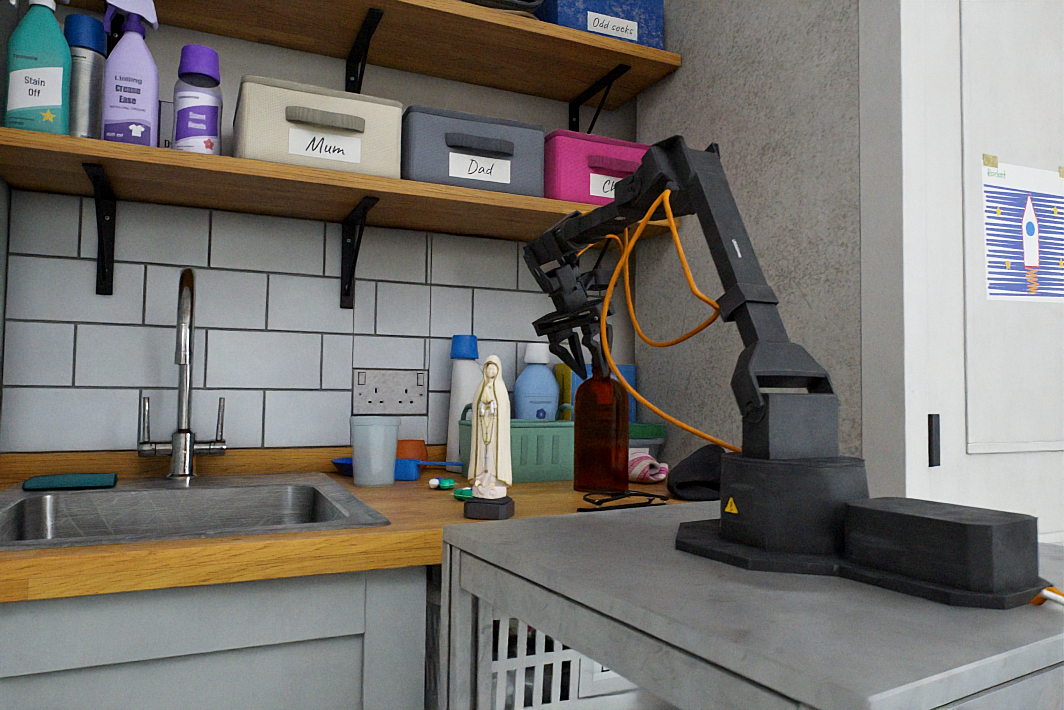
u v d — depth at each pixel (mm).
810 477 608
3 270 1167
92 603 704
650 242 1515
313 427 1366
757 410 647
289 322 1356
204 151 1121
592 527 749
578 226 980
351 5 1219
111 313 1238
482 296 1514
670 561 605
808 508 606
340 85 1419
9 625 677
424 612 837
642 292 1536
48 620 689
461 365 1396
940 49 1016
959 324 1011
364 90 1438
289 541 759
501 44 1350
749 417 656
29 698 688
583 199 1337
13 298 1183
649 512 846
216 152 1139
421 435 1450
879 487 988
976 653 400
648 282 1517
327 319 1384
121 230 1249
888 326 983
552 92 1566
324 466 1360
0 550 693
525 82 1516
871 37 1023
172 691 736
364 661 808
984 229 1039
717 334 1308
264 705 771
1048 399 1085
